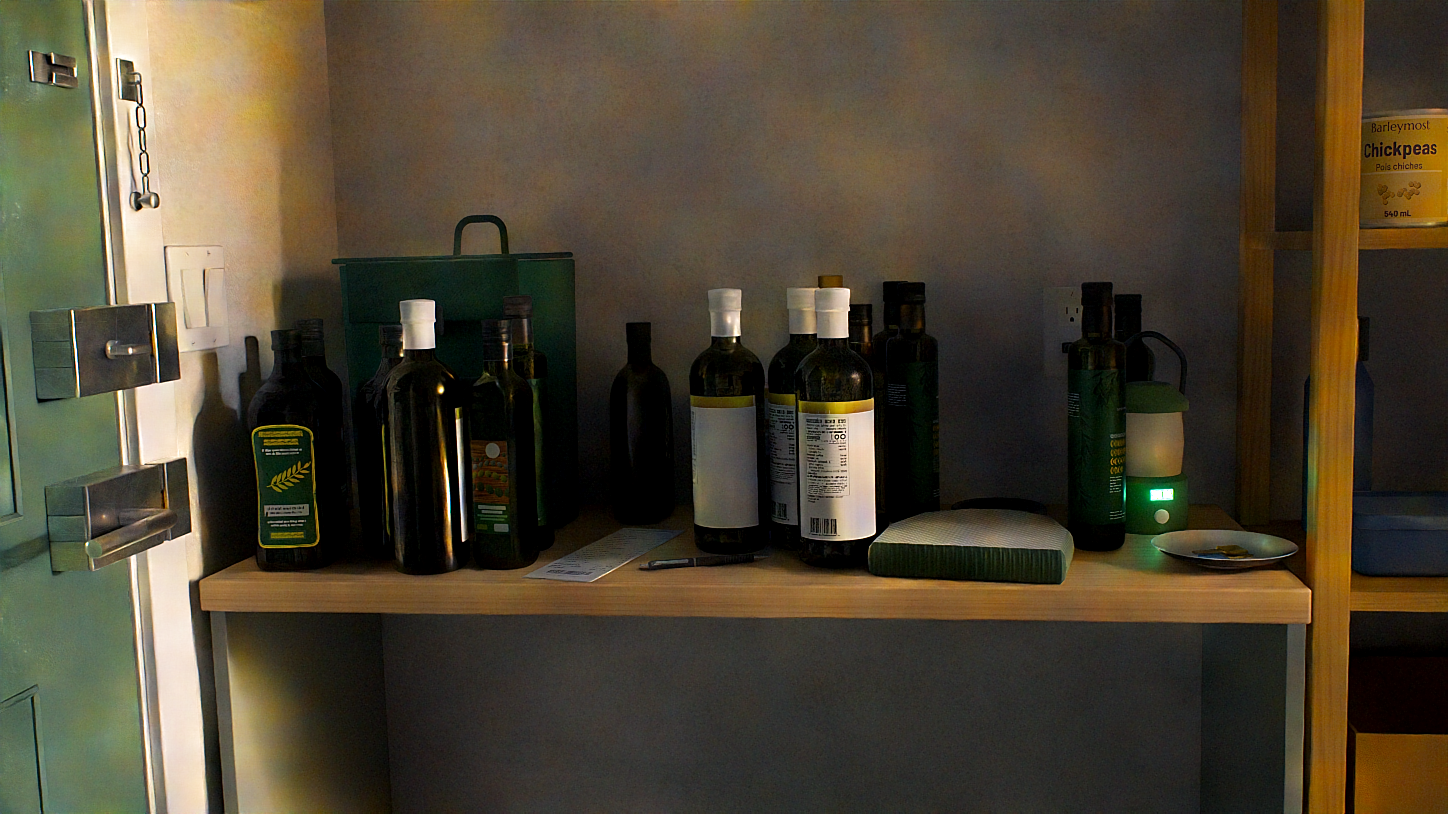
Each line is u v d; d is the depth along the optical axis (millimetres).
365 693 1868
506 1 1814
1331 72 1323
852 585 1380
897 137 1763
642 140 1810
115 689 1366
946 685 1837
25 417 1235
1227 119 1703
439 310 1629
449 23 1829
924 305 1783
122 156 1355
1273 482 1746
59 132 1288
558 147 1827
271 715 1603
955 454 1799
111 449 1364
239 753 1528
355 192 1874
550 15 1808
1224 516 1664
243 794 1536
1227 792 1621
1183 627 1783
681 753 1901
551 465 1578
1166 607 1335
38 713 1241
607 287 1840
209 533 1543
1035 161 1742
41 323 1241
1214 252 1724
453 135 1846
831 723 1865
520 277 1626
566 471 1705
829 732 1867
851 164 1775
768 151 1788
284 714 1635
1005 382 1779
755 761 1887
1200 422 1750
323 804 1737
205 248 1530
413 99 1848
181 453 1487
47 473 1265
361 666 1856
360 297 1660
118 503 1303
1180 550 1451
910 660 1840
